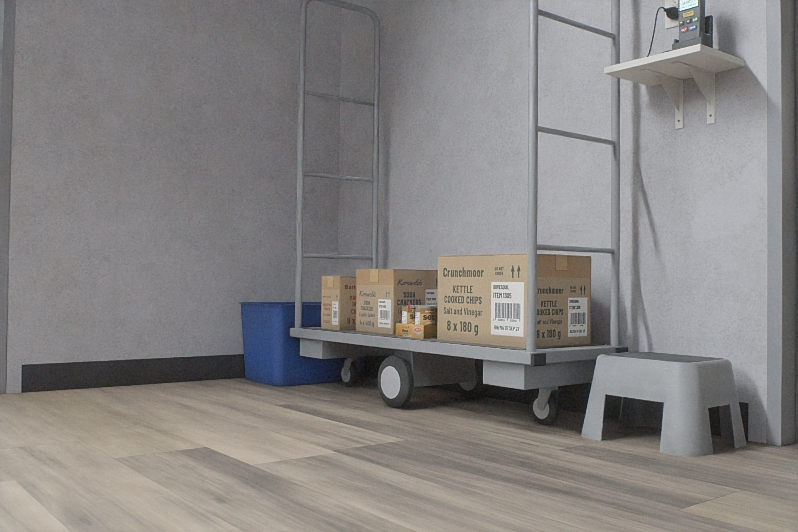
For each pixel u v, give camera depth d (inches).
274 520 53.20
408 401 100.28
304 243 139.57
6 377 109.50
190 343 126.32
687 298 88.21
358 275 113.02
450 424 90.48
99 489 60.24
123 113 119.97
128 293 120.23
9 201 109.86
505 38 111.54
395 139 131.14
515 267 87.75
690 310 87.88
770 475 66.96
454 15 120.19
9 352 109.73
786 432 80.11
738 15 83.99
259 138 134.27
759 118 81.98
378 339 102.88
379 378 103.51
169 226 124.35
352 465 69.62
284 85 137.35
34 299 111.86
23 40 111.16
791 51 81.62
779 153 80.15
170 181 124.51
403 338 100.04
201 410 97.97
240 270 131.88
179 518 53.27
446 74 121.37
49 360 113.03
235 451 74.66
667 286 90.25
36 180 112.16
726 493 61.09
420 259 125.34
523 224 108.10
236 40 131.75
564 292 89.75
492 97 113.36
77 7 115.80
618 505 57.66
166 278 123.97
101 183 117.86
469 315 93.42
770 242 80.73
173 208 124.78
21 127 110.96
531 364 81.90
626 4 95.44
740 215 83.45
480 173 114.99
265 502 57.53
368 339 104.62
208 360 127.94
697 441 74.58
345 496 59.47
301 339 119.53
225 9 130.54
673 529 51.98
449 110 120.64
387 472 67.20
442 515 54.86
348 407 101.94
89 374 116.27
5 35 109.61
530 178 83.25
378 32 130.01
